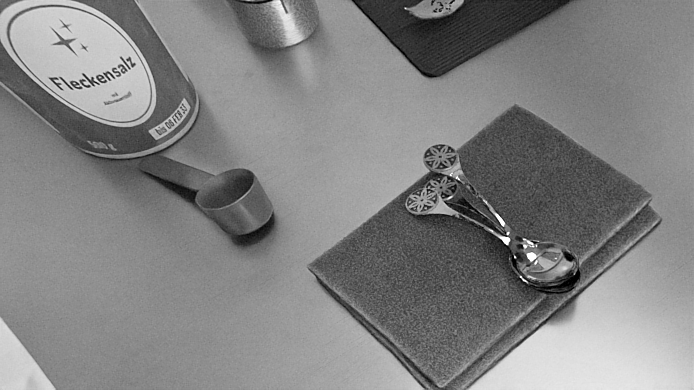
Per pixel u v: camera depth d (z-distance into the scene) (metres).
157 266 0.417
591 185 0.415
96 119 0.425
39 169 0.453
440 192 0.411
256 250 0.419
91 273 0.416
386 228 0.408
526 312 0.379
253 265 0.414
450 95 0.470
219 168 0.450
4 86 0.419
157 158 0.447
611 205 0.407
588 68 0.475
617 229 0.401
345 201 0.433
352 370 0.379
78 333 0.398
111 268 0.417
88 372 0.386
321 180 0.442
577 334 0.382
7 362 0.390
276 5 0.469
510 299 0.381
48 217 0.436
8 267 0.420
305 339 0.389
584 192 0.413
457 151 0.433
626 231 0.405
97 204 0.440
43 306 0.407
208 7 0.517
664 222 0.413
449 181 0.415
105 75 0.407
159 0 0.520
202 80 0.486
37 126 0.468
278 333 0.392
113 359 0.389
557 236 0.399
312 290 0.404
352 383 0.375
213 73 0.488
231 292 0.406
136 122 0.435
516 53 0.485
